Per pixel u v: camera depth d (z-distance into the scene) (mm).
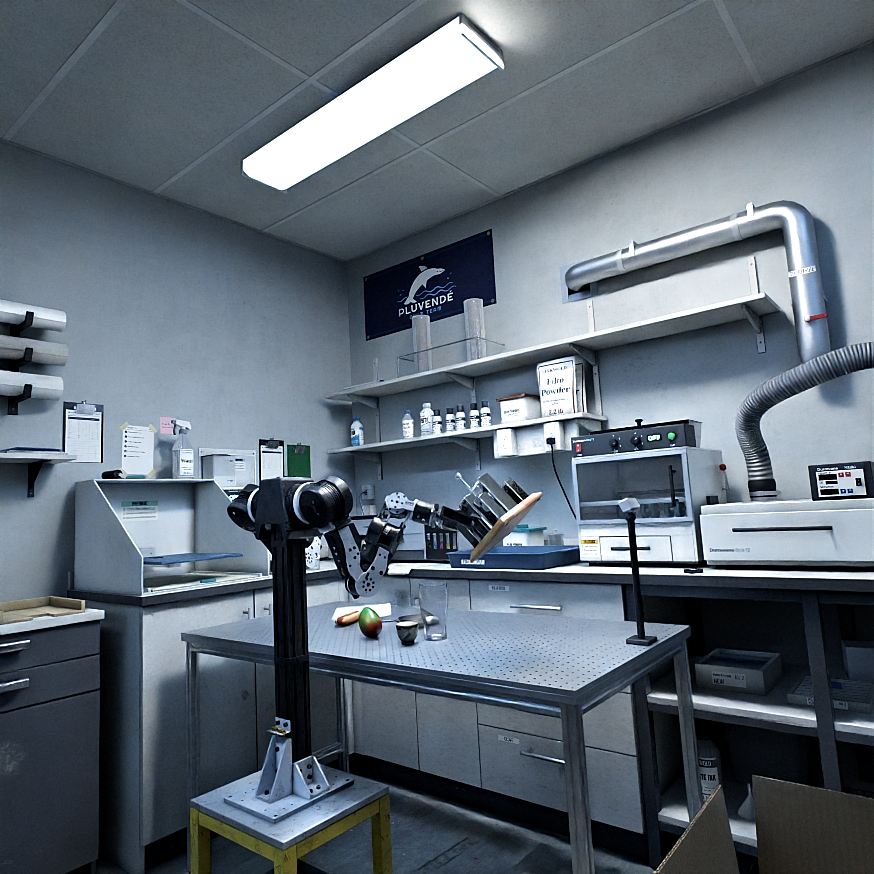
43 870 1936
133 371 2850
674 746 2227
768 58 2312
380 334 3748
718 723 2451
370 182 3026
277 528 1614
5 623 1945
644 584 2020
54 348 2489
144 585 2394
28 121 2435
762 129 2475
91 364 2713
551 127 2663
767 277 2433
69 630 2070
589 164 2943
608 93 2461
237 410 3243
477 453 3236
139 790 2089
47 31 2000
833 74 2331
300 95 2372
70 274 2691
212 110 2430
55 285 2639
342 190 3082
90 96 2313
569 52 2224
